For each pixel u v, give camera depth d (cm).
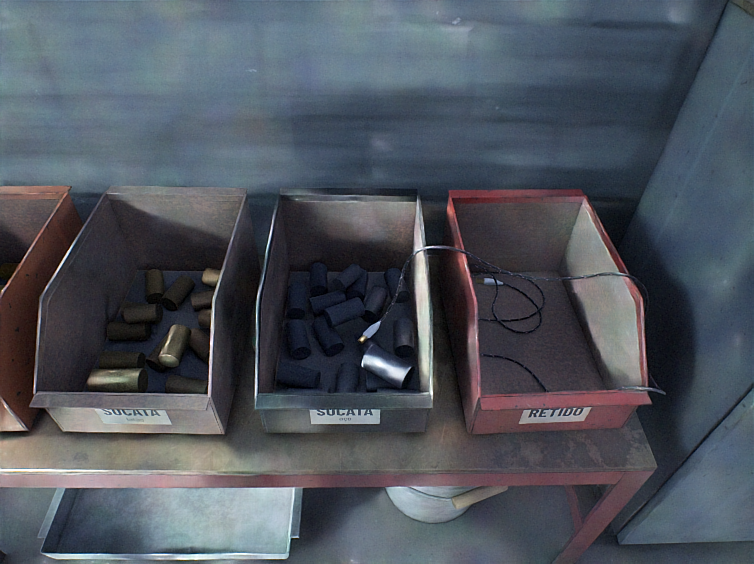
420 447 72.1
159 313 80.8
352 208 83.9
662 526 92.3
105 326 81.7
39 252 73.7
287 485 72.4
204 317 81.4
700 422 74.5
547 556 104.6
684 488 81.1
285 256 87.5
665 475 83.1
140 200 82.1
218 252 89.8
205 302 84.5
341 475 70.5
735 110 67.4
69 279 71.6
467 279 70.5
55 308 68.4
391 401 65.2
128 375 69.0
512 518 109.7
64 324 70.5
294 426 70.7
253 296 87.7
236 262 76.3
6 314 66.5
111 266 83.3
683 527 93.0
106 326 82.0
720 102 70.3
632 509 93.3
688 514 88.7
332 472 69.9
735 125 67.4
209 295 84.7
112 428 70.5
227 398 72.5
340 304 79.7
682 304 79.0
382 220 85.7
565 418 70.6
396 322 82.6
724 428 69.6
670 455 81.8
